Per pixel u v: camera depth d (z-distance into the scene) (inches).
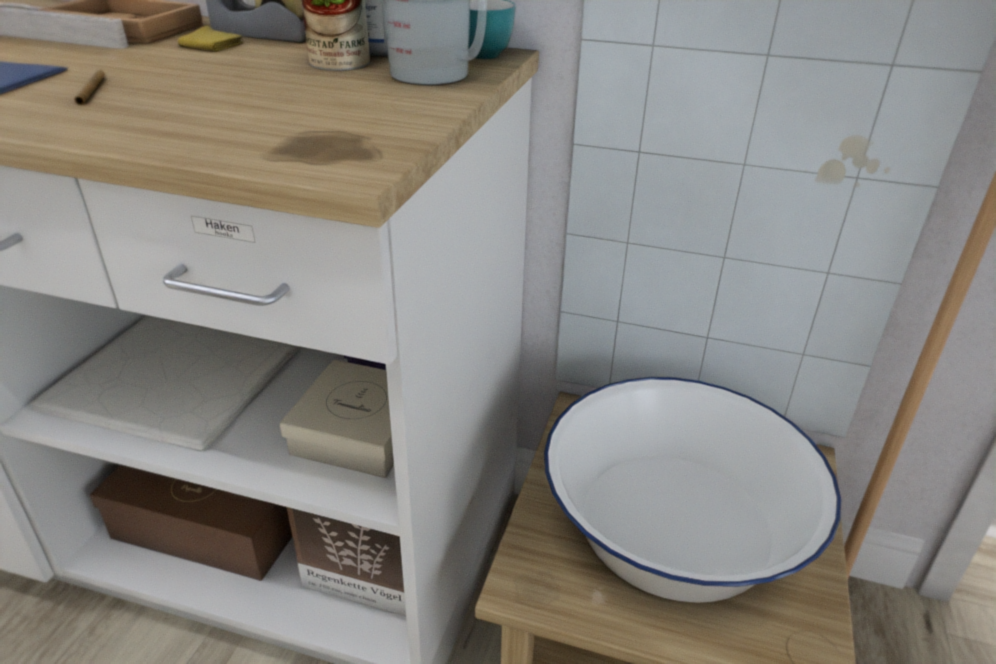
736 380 50.11
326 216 26.49
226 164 27.57
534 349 54.12
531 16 41.85
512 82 38.46
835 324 45.92
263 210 28.27
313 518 44.96
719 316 47.94
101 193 30.23
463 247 36.85
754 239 44.55
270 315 31.09
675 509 45.36
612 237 47.20
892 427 46.69
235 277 30.53
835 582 41.41
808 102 39.73
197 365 48.07
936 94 37.85
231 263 30.19
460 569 48.67
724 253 45.57
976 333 44.02
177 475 41.30
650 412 48.23
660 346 50.45
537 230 48.87
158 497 49.75
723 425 47.40
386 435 39.99
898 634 52.32
